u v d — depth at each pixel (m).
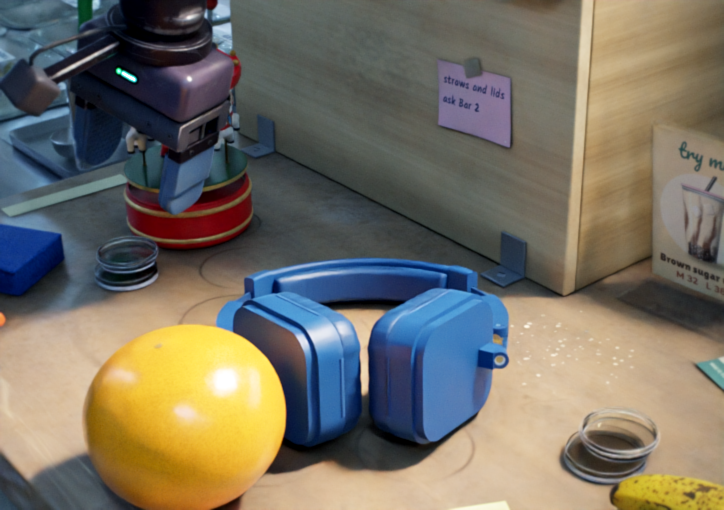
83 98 0.855
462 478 0.721
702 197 0.850
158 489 0.649
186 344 0.669
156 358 0.662
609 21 0.826
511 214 0.917
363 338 0.858
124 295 0.916
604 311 0.883
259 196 1.062
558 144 0.858
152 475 0.645
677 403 0.782
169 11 0.792
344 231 1.001
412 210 1.009
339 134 1.056
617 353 0.835
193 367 0.656
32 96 0.762
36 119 1.366
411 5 0.934
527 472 0.724
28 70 0.760
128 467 0.648
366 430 0.764
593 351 0.837
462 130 0.930
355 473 0.727
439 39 0.921
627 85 0.861
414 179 0.995
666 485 0.661
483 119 0.908
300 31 1.055
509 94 0.879
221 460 0.648
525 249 0.915
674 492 0.656
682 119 0.916
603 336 0.854
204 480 0.648
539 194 0.888
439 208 0.981
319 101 1.065
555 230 0.886
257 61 1.121
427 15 0.923
